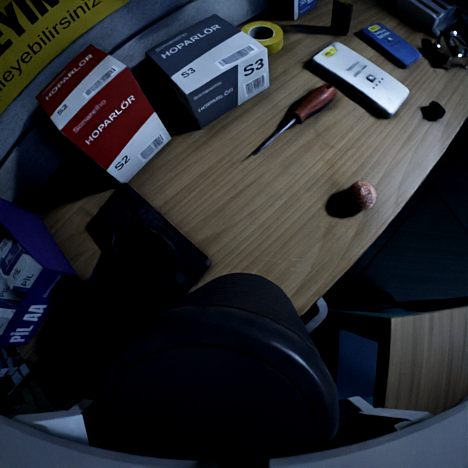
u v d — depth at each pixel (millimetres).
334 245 318
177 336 68
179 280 321
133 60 339
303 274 316
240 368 67
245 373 67
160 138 355
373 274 1132
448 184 1160
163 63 314
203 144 365
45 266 287
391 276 1118
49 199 382
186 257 326
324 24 394
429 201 1159
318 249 319
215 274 328
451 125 328
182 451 67
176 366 68
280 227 330
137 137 321
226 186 348
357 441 75
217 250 333
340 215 324
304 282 314
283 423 65
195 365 68
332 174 335
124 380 69
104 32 270
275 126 358
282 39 375
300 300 310
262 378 66
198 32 321
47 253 315
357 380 826
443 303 672
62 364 326
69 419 70
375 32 365
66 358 327
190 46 316
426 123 334
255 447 65
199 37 318
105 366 70
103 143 285
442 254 1100
